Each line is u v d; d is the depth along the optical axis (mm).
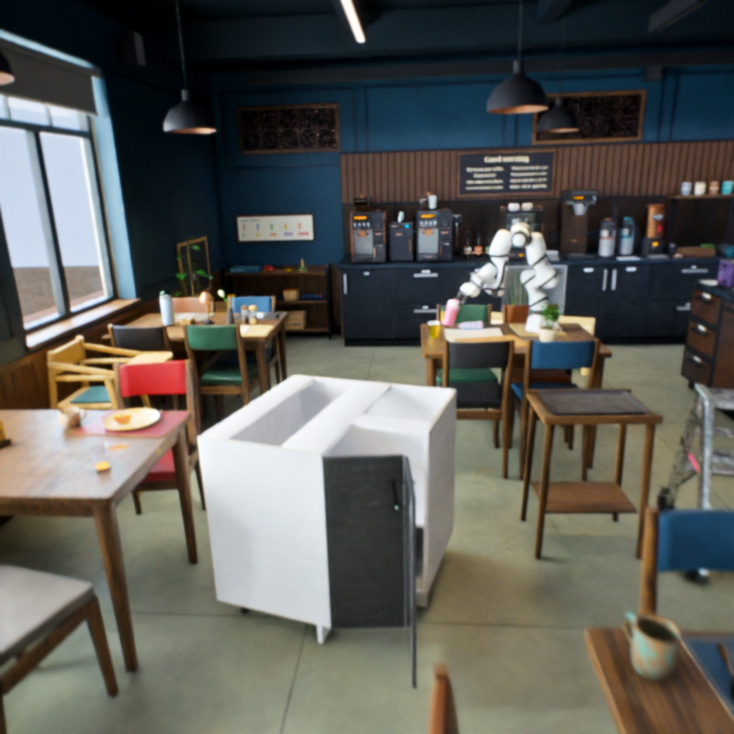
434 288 6284
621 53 6093
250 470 2192
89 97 4251
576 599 2540
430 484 2337
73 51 3924
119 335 3963
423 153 6521
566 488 2972
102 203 4574
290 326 6976
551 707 2024
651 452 2640
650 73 5982
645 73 6023
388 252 6878
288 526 2206
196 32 5231
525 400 3459
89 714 2050
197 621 2476
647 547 1589
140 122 4881
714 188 6248
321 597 2249
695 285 4690
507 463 3565
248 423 2358
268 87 6464
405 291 6319
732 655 1233
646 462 2654
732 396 2671
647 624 1228
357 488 2085
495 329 4013
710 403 2607
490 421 4446
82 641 2385
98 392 3598
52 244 3952
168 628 2442
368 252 6515
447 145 6489
